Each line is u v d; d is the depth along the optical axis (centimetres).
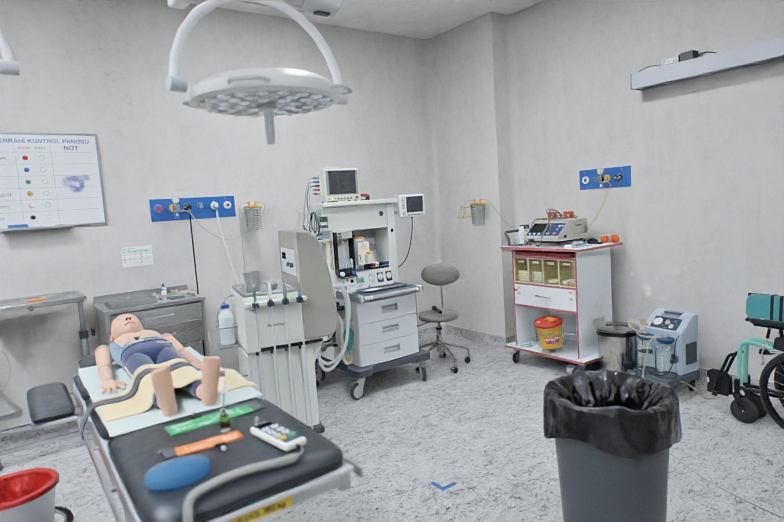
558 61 465.2
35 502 220.4
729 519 233.2
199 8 180.4
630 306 436.0
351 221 432.0
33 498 218.2
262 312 300.0
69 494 292.3
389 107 537.1
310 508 262.2
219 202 443.7
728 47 359.6
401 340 424.5
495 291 521.7
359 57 515.0
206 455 143.9
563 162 472.1
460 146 538.7
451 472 287.6
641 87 397.5
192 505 119.1
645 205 416.8
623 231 433.8
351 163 514.7
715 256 380.1
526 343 469.0
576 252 407.8
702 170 380.8
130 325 250.0
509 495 262.1
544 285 435.5
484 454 305.2
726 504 244.1
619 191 432.8
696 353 375.4
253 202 460.9
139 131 407.9
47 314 379.1
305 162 487.2
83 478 309.4
